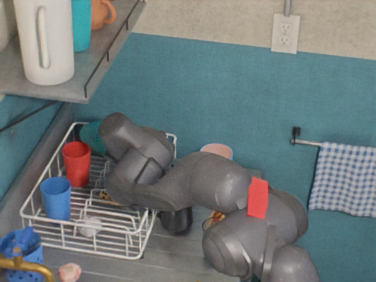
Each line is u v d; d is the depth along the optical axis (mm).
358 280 2610
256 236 1462
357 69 2178
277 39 2171
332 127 2299
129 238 2075
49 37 1704
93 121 2465
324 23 2121
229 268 1455
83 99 1731
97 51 1910
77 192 2302
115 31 1998
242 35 2192
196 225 2193
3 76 1804
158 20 2219
